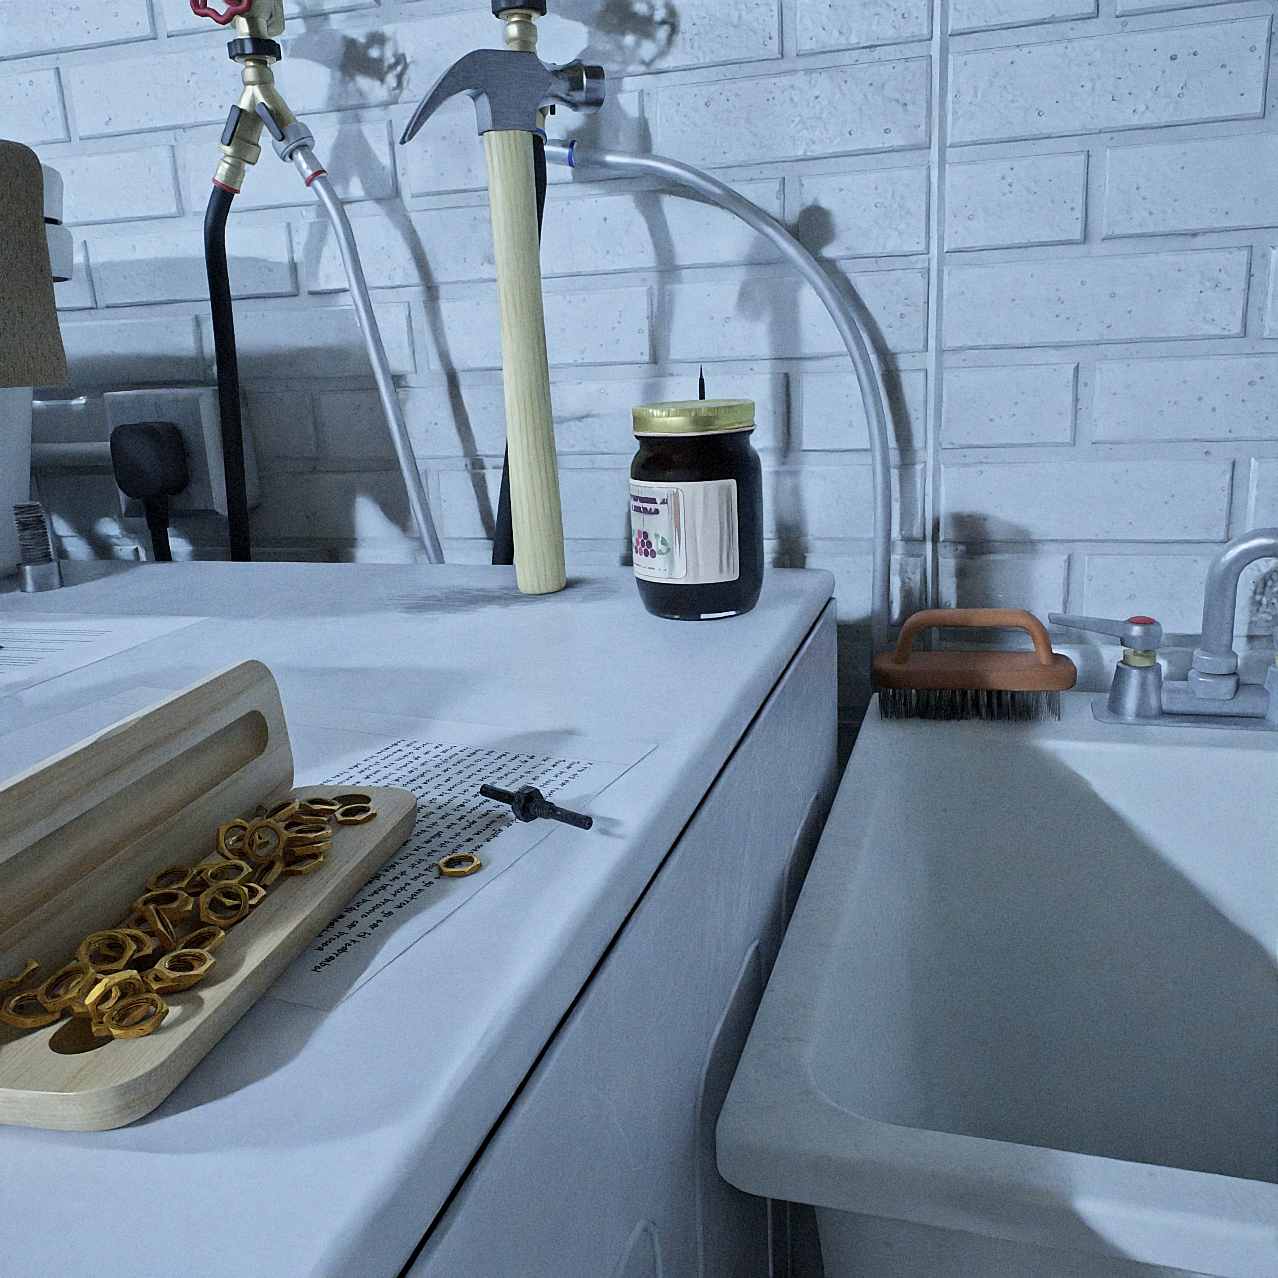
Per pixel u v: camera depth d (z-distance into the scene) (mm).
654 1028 411
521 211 719
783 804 646
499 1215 285
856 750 840
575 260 1001
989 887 872
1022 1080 889
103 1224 234
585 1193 346
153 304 1140
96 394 1186
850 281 939
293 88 1035
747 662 599
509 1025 297
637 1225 397
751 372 986
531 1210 305
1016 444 935
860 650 1016
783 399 980
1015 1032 884
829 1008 543
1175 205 858
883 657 923
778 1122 453
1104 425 911
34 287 855
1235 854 816
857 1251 477
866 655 1016
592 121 966
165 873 343
